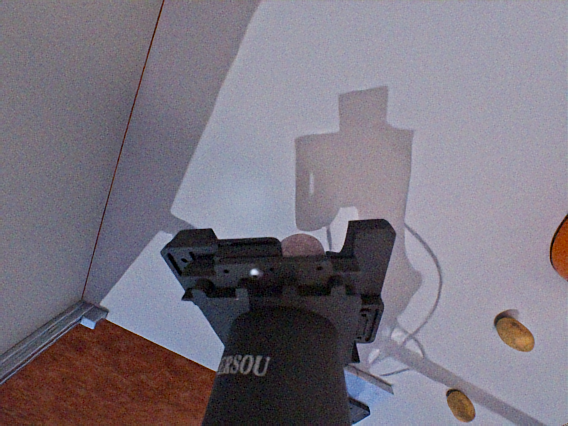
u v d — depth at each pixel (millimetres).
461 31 205
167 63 235
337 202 283
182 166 280
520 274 303
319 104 240
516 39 204
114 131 252
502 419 440
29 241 231
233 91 241
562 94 218
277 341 71
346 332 93
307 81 232
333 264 80
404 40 212
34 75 157
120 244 338
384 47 215
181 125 260
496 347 362
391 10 203
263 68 230
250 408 56
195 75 238
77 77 184
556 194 257
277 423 53
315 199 284
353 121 244
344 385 72
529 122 230
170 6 215
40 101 169
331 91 234
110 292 381
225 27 219
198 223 312
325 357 72
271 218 299
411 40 211
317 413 57
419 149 250
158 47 230
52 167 209
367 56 219
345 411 64
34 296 282
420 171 259
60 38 158
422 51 214
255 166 273
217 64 232
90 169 252
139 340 1723
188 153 273
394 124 242
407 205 277
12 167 177
